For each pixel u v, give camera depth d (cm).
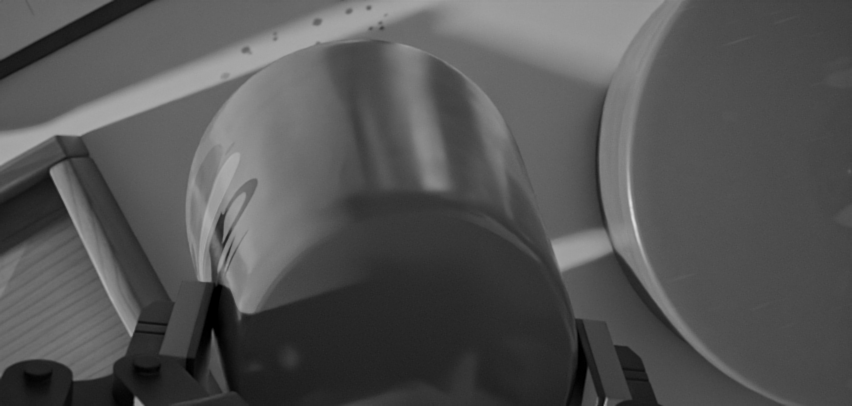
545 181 62.5
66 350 61.3
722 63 53.7
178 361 25.8
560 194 62.6
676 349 63.1
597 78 62.4
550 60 62.3
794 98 53.8
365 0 61.9
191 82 61.8
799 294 54.2
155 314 28.1
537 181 62.5
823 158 53.9
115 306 56.0
